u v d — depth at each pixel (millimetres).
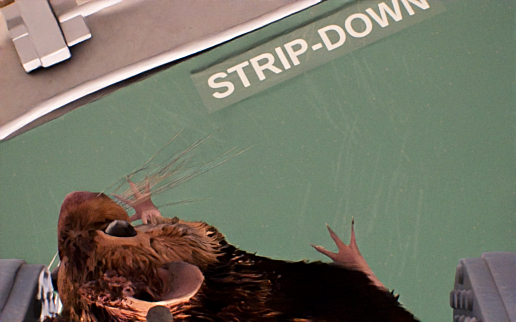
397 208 382
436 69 401
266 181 389
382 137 392
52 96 404
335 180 387
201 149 395
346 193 385
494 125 392
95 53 415
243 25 411
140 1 423
